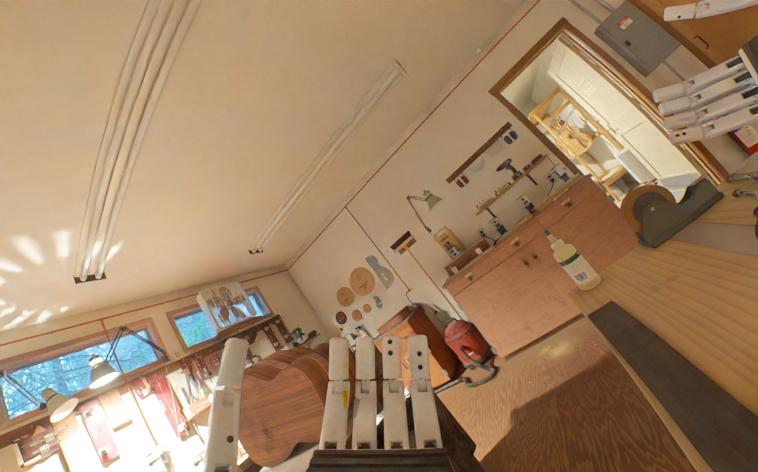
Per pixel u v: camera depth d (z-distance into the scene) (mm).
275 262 3808
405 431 153
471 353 2506
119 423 1658
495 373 2174
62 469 1315
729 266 307
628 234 1714
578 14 2130
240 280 3344
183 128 1380
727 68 206
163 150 1402
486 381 2160
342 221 3544
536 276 2027
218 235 2396
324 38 1477
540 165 2441
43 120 905
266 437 977
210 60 1191
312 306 3935
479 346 2520
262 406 981
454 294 2345
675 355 270
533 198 2498
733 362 210
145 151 1334
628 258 571
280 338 3200
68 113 955
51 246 1342
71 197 1230
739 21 1578
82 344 1839
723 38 1644
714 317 269
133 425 1746
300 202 2882
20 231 1148
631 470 792
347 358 190
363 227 3405
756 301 235
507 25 2422
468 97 2676
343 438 153
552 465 1064
